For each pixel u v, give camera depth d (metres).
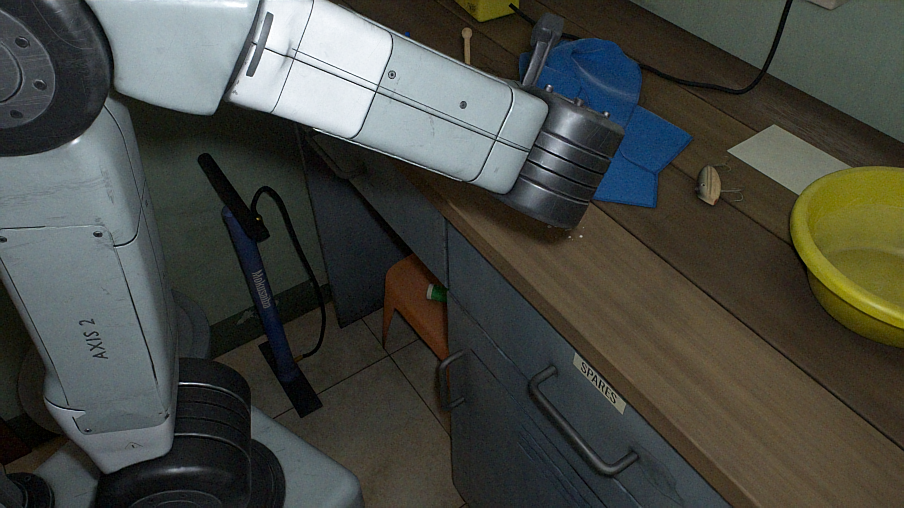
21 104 0.296
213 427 0.556
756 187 0.753
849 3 0.792
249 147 1.331
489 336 0.843
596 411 0.688
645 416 0.588
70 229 0.359
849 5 0.792
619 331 0.620
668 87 0.891
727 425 0.554
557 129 0.404
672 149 0.798
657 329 0.621
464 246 0.790
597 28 0.999
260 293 1.348
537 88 0.416
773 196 0.742
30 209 0.347
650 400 0.572
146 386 0.455
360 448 1.462
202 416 0.556
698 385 0.580
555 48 0.921
